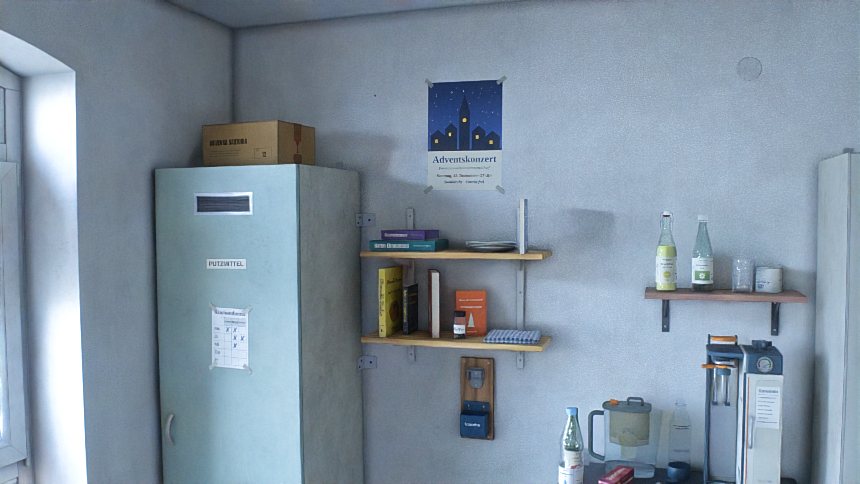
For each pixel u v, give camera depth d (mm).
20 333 2296
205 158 2705
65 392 2308
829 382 2203
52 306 2310
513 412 2779
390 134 2888
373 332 2810
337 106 2953
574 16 2650
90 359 2319
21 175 2320
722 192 2519
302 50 2992
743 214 2500
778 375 2192
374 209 2921
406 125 2866
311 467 2520
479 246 2583
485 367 2787
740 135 2493
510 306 2767
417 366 2891
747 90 2480
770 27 2448
